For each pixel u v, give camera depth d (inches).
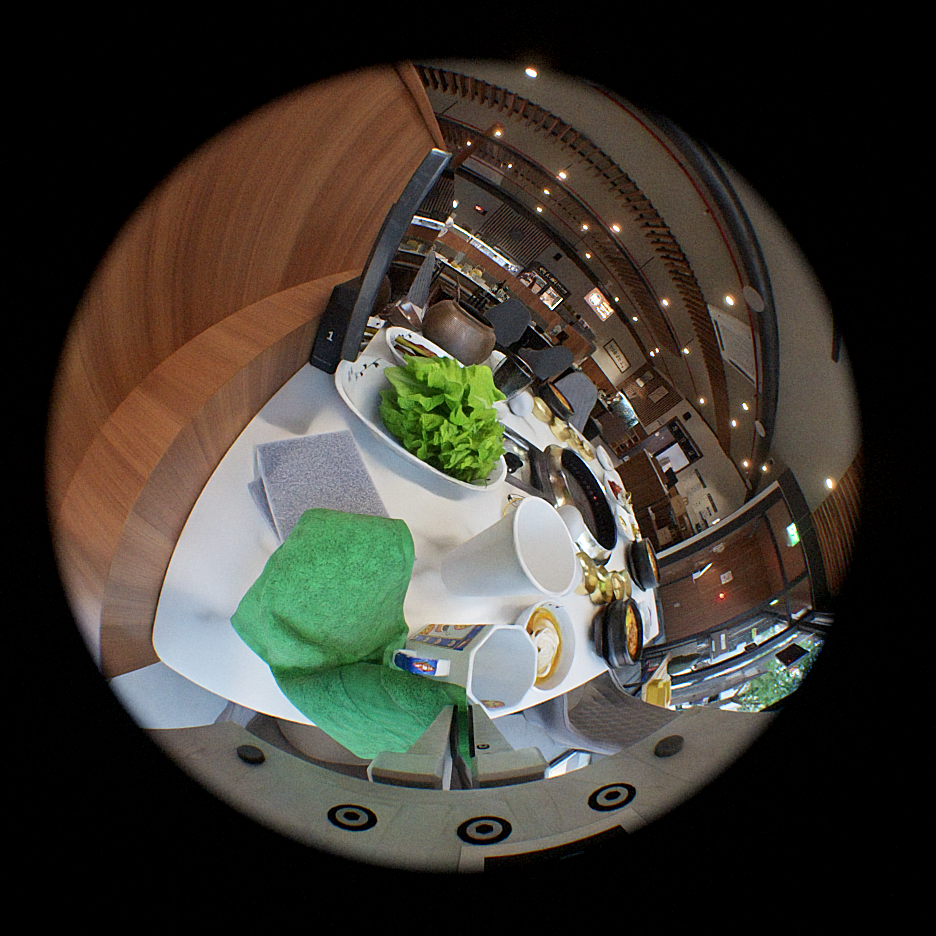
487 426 11.35
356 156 3.27
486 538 7.74
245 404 6.62
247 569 5.22
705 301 46.04
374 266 4.01
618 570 21.51
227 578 4.59
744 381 51.09
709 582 95.90
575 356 107.12
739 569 74.95
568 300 198.65
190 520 4.41
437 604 8.76
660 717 8.68
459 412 8.99
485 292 98.60
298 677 3.77
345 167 3.62
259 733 4.08
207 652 2.72
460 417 9.12
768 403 31.02
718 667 27.37
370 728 2.85
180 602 2.92
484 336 17.46
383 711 2.95
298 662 3.81
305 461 7.29
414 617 7.90
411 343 14.90
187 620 2.80
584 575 15.73
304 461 7.27
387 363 12.47
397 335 15.25
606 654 11.36
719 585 86.23
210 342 4.60
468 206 132.44
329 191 4.55
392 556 6.06
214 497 5.40
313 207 4.81
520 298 130.35
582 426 62.15
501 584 6.86
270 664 3.64
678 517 101.45
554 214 93.99
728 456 110.82
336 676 3.59
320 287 10.13
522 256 170.02
